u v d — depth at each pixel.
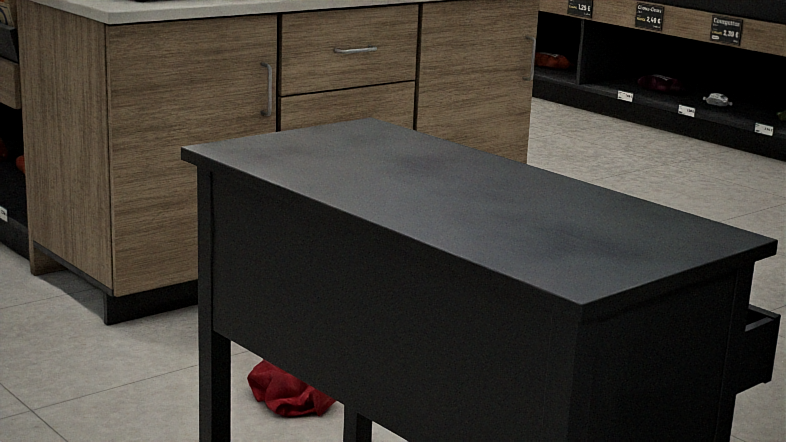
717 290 1.535
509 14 3.757
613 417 1.453
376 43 3.448
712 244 1.532
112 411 2.727
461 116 3.739
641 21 5.514
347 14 3.355
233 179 1.784
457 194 1.696
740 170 4.964
